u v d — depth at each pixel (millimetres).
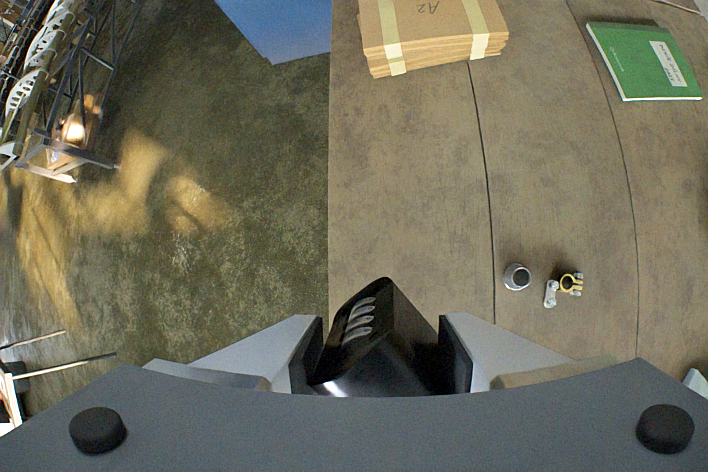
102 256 1647
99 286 1622
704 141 262
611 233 303
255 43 1287
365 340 73
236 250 1351
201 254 1403
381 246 379
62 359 1717
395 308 80
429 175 377
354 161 406
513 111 359
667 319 258
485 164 361
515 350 58
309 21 1171
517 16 374
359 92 420
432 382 66
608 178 312
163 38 1852
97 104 1505
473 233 352
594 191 316
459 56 379
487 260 343
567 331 302
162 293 1444
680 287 257
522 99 357
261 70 1489
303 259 1258
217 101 1538
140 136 1697
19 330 2113
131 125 1755
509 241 339
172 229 1482
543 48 357
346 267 386
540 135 345
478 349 62
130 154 1700
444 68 393
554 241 323
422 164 381
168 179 1548
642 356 262
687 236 263
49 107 2504
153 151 1628
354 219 393
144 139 1678
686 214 267
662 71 286
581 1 347
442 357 82
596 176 317
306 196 1298
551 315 311
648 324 267
